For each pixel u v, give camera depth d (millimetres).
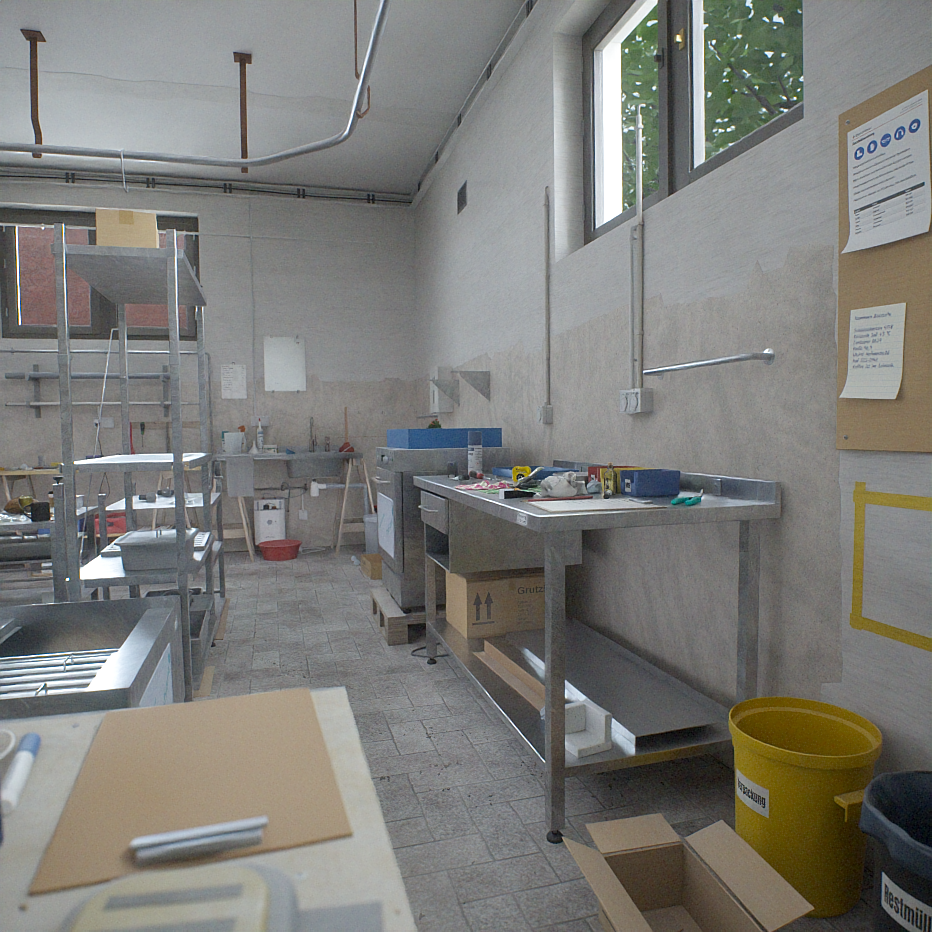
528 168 3528
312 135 4938
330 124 4763
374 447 6289
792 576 1798
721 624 2096
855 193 1538
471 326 4609
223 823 543
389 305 6257
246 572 5094
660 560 2423
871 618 1557
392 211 6217
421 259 6041
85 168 5435
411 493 3320
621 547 2696
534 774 2061
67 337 2228
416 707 2578
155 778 614
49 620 2195
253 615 3896
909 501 1453
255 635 3511
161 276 2602
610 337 2732
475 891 1531
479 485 2346
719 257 2055
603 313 2787
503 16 3514
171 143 5011
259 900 397
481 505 2064
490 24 3586
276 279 5967
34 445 5504
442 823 1806
